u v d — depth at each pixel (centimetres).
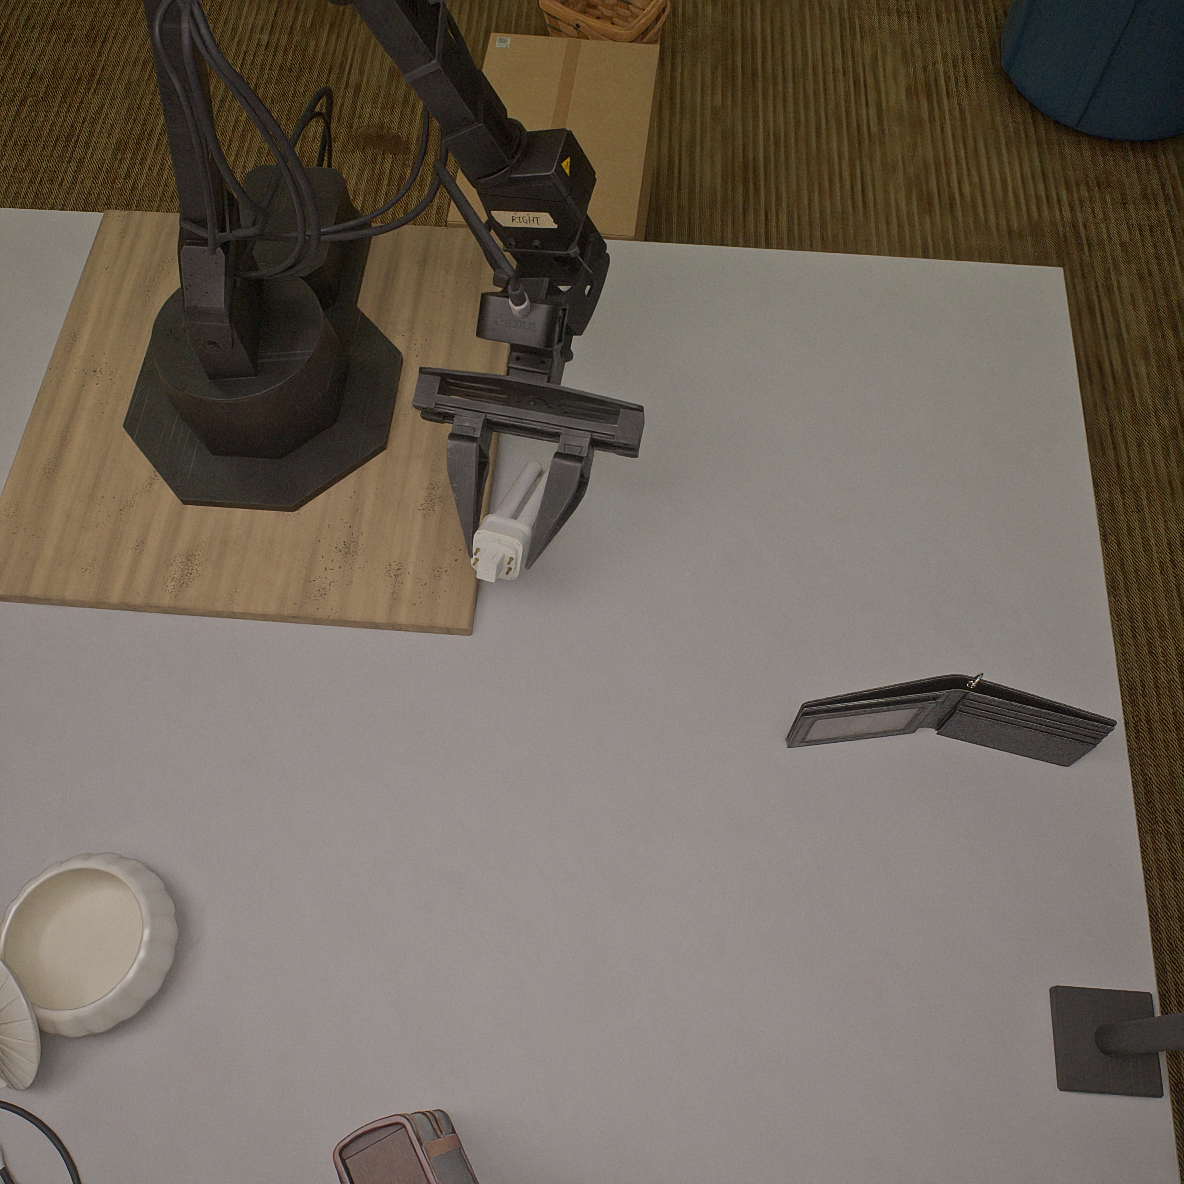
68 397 85.2
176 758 74.4
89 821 72.5
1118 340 201.6
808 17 240.2
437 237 92.0
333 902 70.2
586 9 240.1
